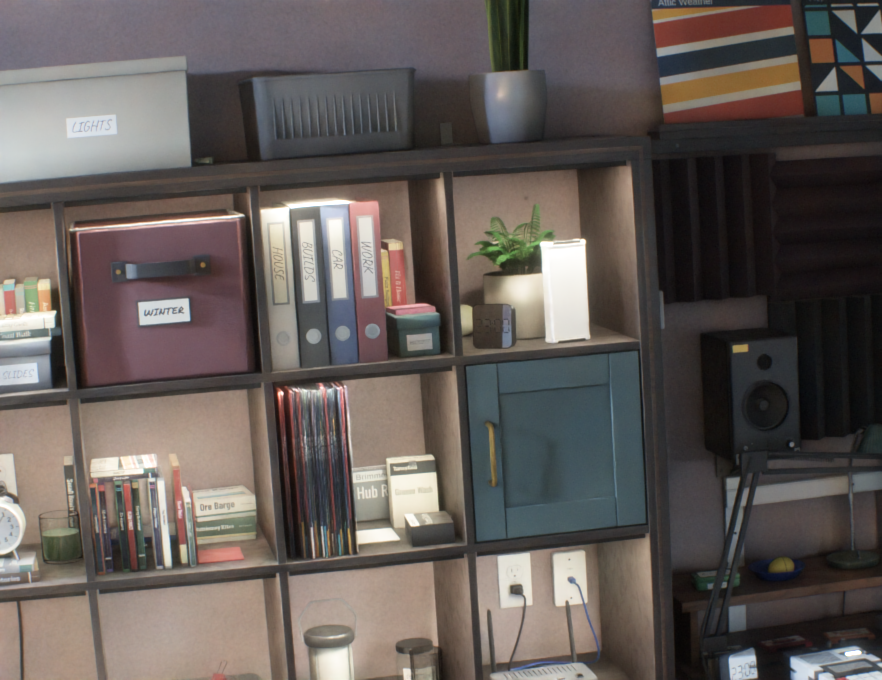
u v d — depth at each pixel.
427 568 3.957
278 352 3.446
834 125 3.931
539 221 3.921
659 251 3.939
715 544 4.073
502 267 3.687
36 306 3.595
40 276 3.741
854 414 4.079
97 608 3.406
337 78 3.446
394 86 3.474
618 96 3.924
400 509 3.702
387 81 3.470
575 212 3.933
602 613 3.978
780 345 3.803
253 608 3.897
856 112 3.973
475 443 3.506
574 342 3.575
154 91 3.366
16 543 3.430
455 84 3.857
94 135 3.358
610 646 3.933
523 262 3.661
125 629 3.851
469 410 3.497
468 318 3.766
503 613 3.999
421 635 3.971
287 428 3.536
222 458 3.851
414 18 3.826
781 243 4.008
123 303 3.364
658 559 3.595
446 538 3.541
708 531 4.066
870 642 3.913
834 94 3.966
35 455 3.778
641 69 3.927
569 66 3.897
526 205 3.912
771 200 3.969
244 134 3.788
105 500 3.449
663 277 3.942
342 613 3.933
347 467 3.482
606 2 3.897
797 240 4.009
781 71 3.947
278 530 3.454
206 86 3.763
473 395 3.496
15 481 3.771
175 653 3.876
